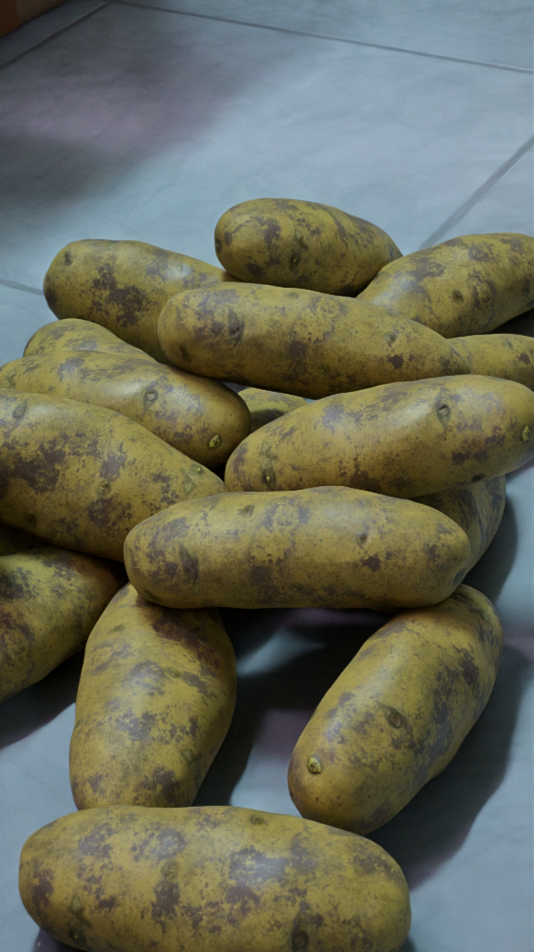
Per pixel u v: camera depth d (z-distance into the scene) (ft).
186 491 1.730
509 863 1.534
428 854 1.547
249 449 1.740
